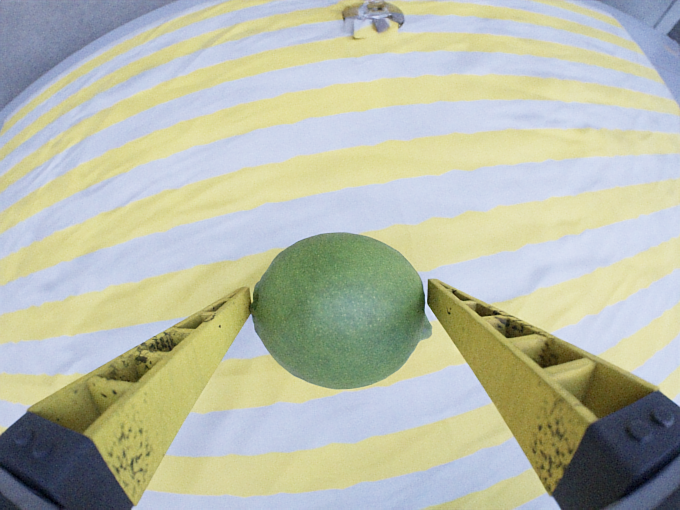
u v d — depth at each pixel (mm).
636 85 252
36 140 253
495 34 260
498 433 175
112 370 53
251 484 172
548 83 243
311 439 180
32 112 269
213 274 206
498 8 275
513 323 70
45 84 284
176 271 207
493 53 251
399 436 179
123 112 247
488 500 162
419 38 255
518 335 68
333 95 238
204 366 74
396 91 238
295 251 109
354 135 228
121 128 242
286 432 181
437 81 240
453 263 203
